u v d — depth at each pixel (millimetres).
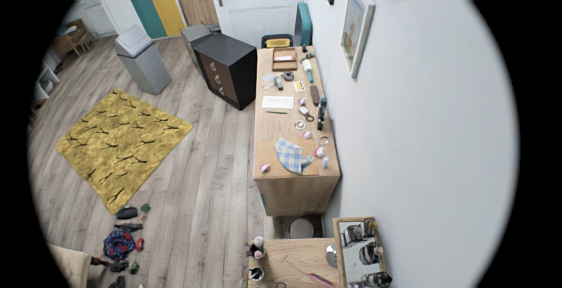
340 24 993
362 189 837
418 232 463
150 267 1670
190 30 2676
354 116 893
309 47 1754
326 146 1205
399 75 521
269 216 1860
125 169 2215
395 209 575
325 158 1074
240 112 2569
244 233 1794
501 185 247
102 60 3581
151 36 3621
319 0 1423
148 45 2457
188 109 2660
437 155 397
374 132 702
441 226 384
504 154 242
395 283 562
